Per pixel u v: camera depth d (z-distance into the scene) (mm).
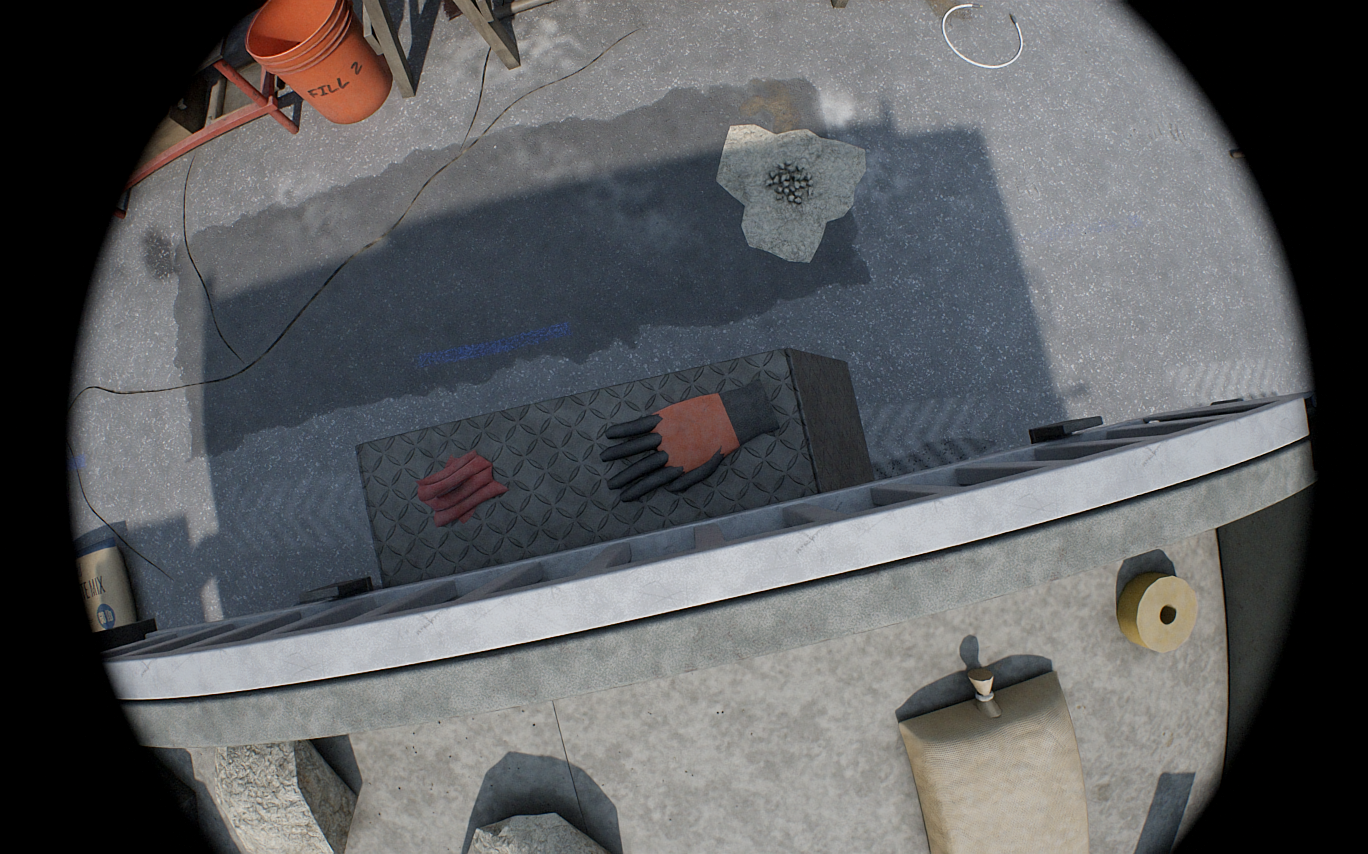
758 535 454
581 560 683
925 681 847
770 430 738
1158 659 847
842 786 841
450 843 836
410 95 1514
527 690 434
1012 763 751
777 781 841
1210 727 841
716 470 747
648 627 437
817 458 760
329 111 1447
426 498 738
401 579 741
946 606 437
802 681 848
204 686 430
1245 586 799
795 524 612
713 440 721
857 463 933
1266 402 491
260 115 1389
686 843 837
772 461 748
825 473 776
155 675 430
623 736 844
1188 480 453
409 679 435
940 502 436
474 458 744
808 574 434
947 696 846
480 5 1265
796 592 438
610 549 637
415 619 433
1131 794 837
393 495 746
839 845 836
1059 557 438
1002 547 439
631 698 847
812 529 436
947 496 438
